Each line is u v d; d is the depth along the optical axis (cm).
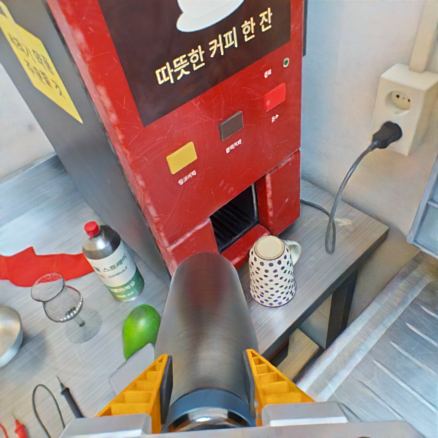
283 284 65.8
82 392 64.6
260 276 64.3
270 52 50.1
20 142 88.7
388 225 81.5
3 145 86.7
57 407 63.2
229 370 19.2
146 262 77.4
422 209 50.9
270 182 66.2
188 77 43.3
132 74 38.6
